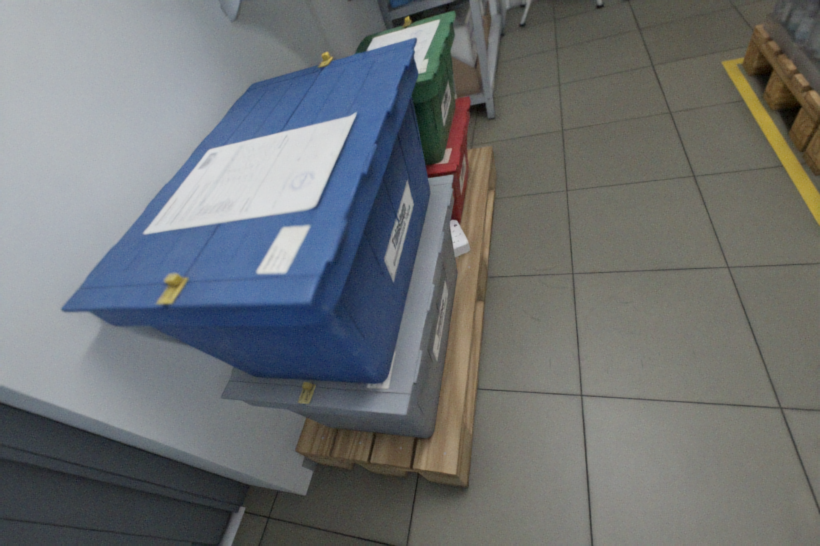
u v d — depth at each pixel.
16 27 0.489
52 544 0.674
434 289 0.732
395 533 0.903
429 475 0.873
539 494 0.862
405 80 0.646
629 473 0.835
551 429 0.937
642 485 0.816
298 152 0.556
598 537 0.786
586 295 1.129
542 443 0.924
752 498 0.750
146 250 0.518
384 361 0.618
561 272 1.204
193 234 0.505
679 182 1.278
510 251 1.320
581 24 2.176
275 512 1.020
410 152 0.740
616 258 1.174
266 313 0.404
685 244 1.131
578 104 1.718
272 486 0.980
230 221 0.496
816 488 0.731
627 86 1.688
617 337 1.025
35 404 0.552
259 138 0.631
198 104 0.742
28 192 0.496
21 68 0.493
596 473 0.854
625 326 1.036
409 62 0.640
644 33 1.912
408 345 0.668
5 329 0.471
